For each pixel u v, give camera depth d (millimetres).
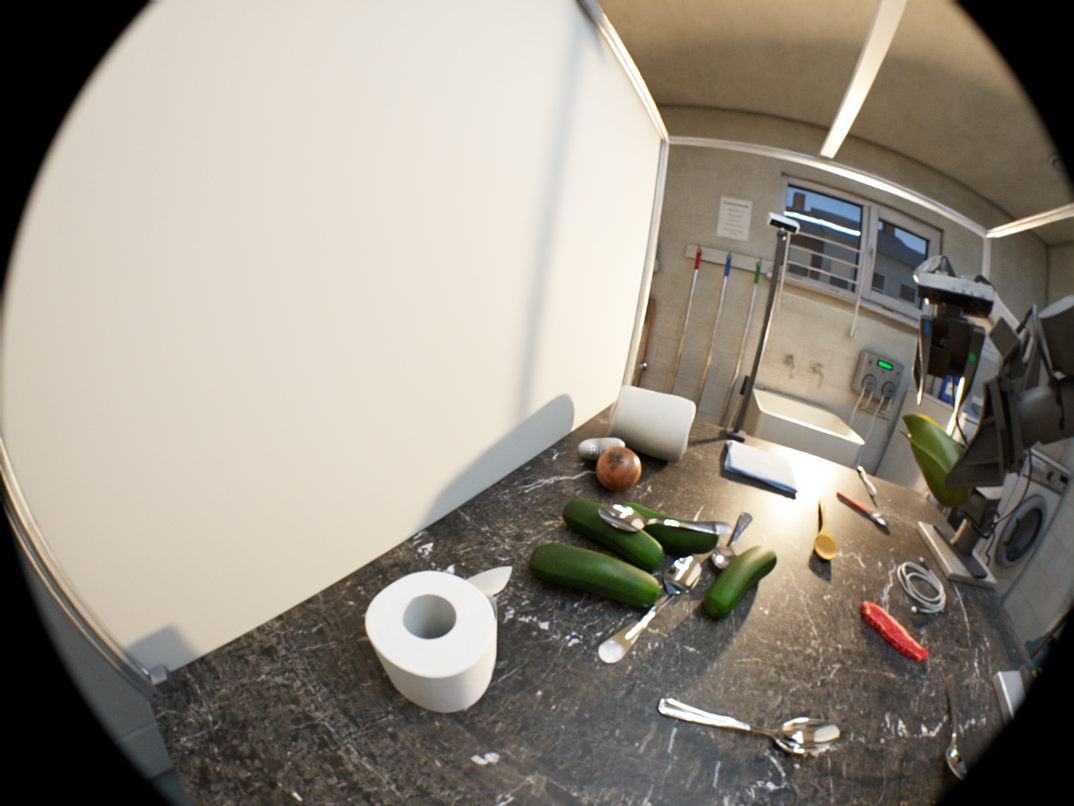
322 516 244
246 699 109
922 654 146
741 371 1786
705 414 1952
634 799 113
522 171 349
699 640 263
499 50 235
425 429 344
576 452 643
